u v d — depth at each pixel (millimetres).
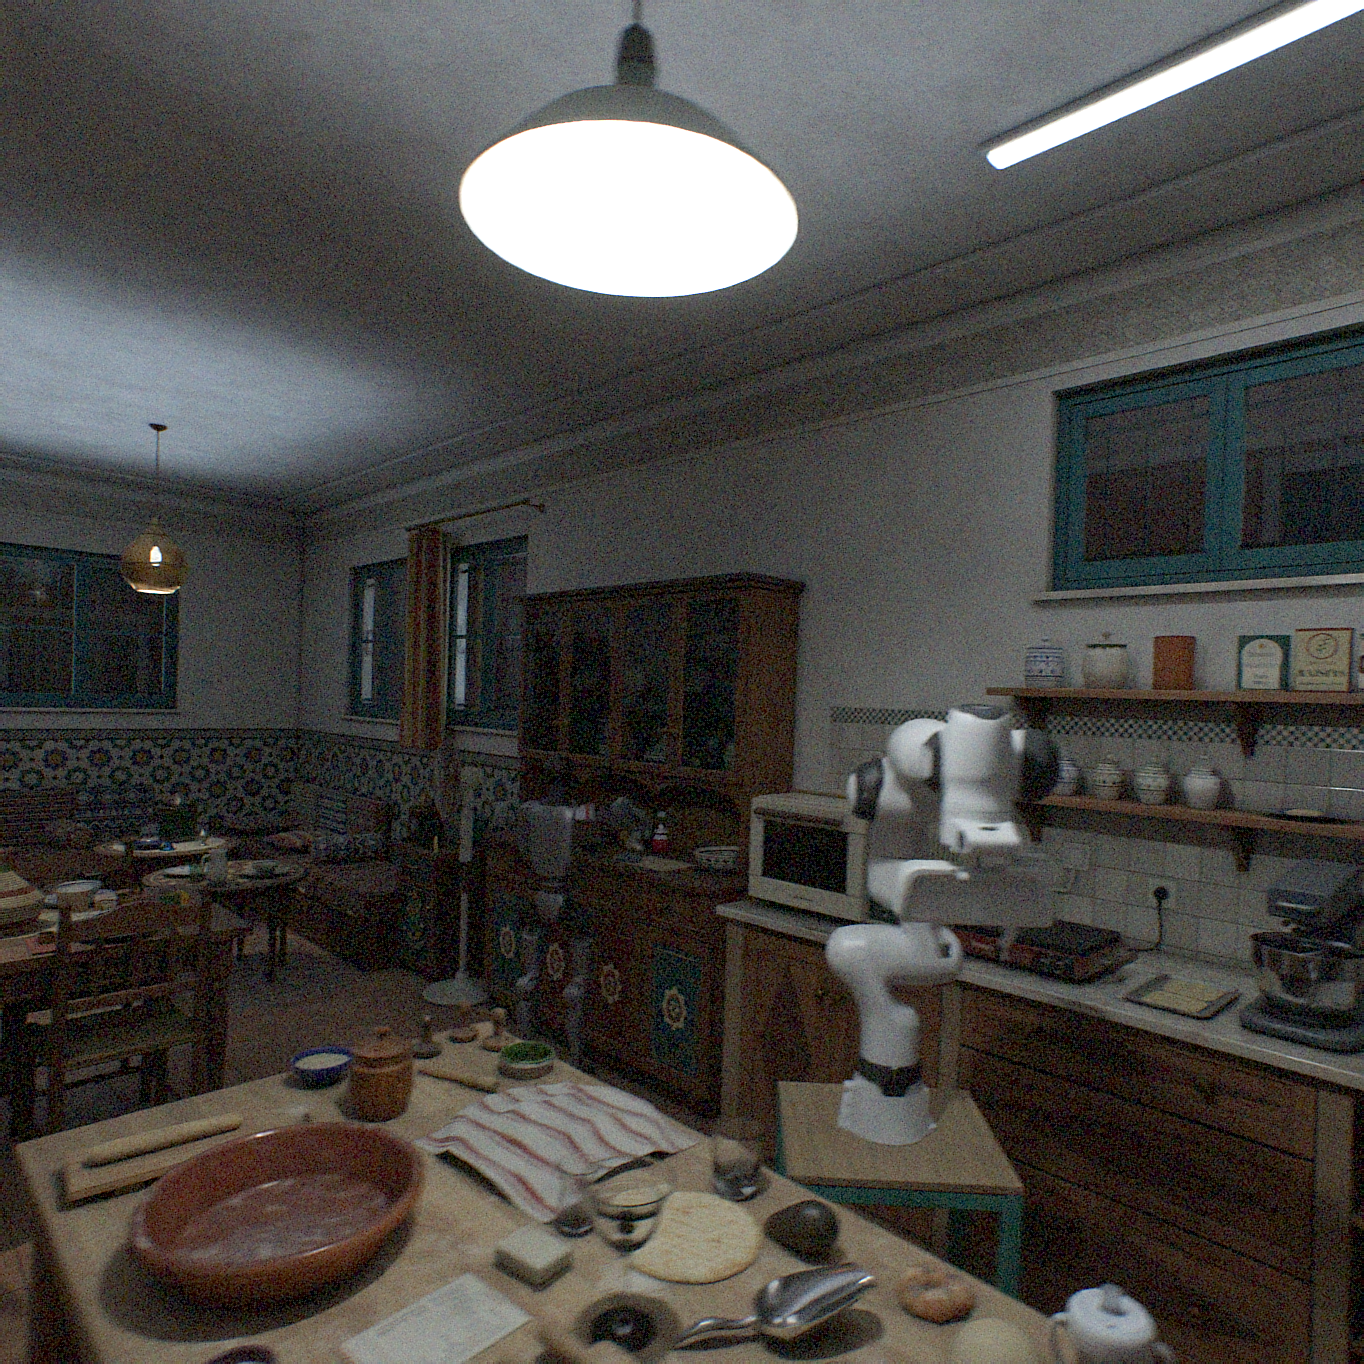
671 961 3509
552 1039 4110
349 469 5898
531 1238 1175
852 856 2784
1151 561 2741
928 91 2064
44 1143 1439
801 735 3641
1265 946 2001
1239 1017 2031
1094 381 2814
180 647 6782
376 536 6427
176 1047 3885
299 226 2773
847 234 2709
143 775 6639
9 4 1936
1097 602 2802
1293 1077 1903
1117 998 2202
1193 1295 2038
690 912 3434
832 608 3537
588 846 4010
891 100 2099
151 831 6205
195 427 5026
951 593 3166
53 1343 1398
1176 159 2291
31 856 5694
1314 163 2260
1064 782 2710
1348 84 2021
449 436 5051
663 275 1206
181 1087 3507
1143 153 2269
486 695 5446
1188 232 2588
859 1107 1702
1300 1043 1942
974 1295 1114
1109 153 2273
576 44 1954
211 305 3381
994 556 3051
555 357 3799
